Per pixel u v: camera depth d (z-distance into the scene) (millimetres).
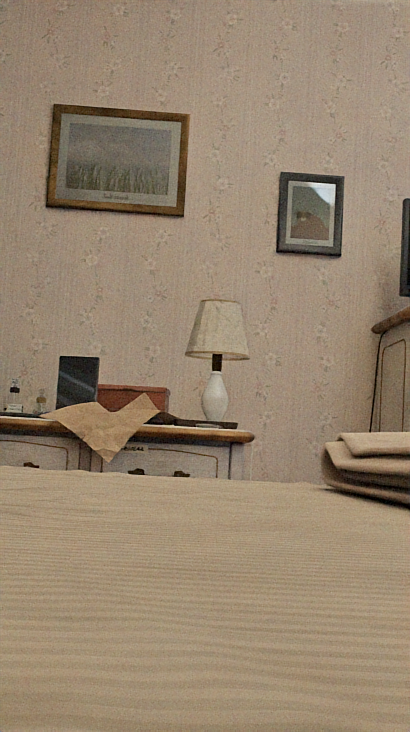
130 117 2974
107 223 2957
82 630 183
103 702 129
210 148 2999
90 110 2964
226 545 381
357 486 1039
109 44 3007
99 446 2392
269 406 2941
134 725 120
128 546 355
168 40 3021
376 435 1257
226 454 2455
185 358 2937
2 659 155
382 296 2995
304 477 2929
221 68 3024
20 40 2989
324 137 3027
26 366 2902
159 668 152
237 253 2976
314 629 201
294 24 3053
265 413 2938
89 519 481
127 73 3002
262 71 3032
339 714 130
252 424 2933
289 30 3050
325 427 2947
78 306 2929
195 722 123
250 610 221
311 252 2970
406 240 2764
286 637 190
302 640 188
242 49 3034
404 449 945
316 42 3053
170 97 3005
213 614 212
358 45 3061
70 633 180
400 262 2778
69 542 357
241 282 2969
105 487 909
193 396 2928
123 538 386
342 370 2966
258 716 126
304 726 122
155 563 305
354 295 2989
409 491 953
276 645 181
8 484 851
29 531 394
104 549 339
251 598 240
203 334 2711
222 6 3042
